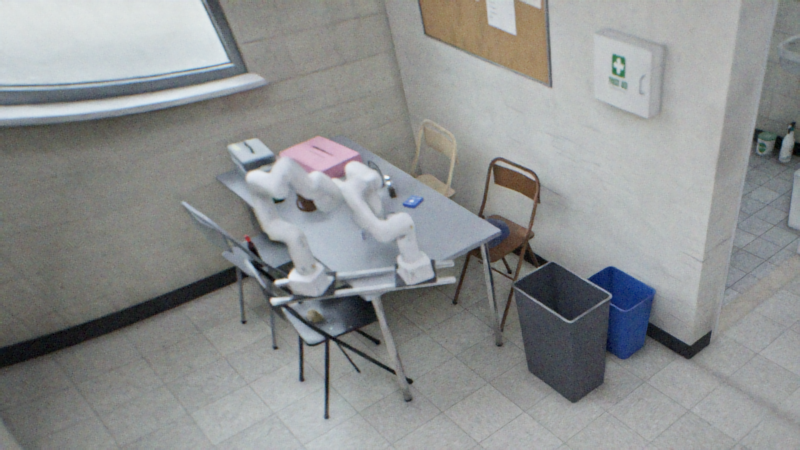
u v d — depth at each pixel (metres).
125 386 3.440
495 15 3.230
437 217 3.196
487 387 3.394
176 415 3.288
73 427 3.244
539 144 3.509
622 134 3.023
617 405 3.286
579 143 3.271
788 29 4.738
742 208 4.638
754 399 3.301
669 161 2.898
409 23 3.816
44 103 3.187
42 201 3.306
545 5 2.948
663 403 3.291
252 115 3.692
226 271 4.015
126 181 3.455
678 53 2.582
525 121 3.496
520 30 3.155
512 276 4.106
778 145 5.251
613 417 3.227
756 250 4.259
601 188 3.322
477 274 4.125
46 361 3.580
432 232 3.099
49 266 3.439
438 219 3.183
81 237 3.455
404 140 4.428
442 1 3.478
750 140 2.817
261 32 3.539
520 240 3.566
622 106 2.817
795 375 3.420
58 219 3.369
